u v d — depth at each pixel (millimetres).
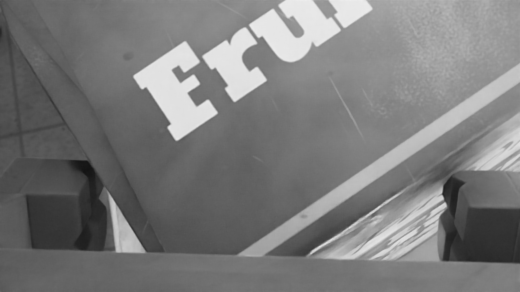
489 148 129
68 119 122
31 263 84
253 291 80
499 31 116
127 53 122
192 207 116
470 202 121
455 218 128
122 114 120
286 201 114
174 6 123
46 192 121
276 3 121
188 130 119
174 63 121
